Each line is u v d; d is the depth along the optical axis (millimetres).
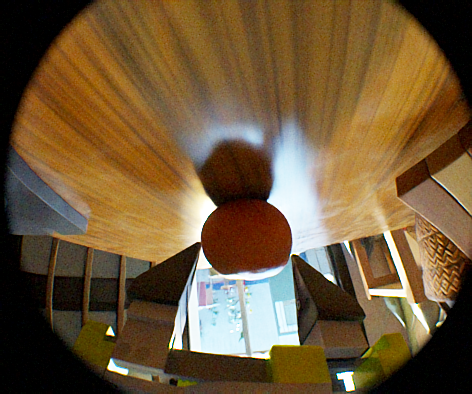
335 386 91
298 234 273
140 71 58
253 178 124
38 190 89
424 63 65
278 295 5378
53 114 63
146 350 77
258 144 96
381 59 64
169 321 87
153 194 124
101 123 71
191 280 127
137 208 137
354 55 62
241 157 103
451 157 88
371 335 825
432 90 77
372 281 795
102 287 820
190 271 117
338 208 200
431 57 62
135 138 81
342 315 97
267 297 5402
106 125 73
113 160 91
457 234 109
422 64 66
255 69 63
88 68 53
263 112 79
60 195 109
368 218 257
